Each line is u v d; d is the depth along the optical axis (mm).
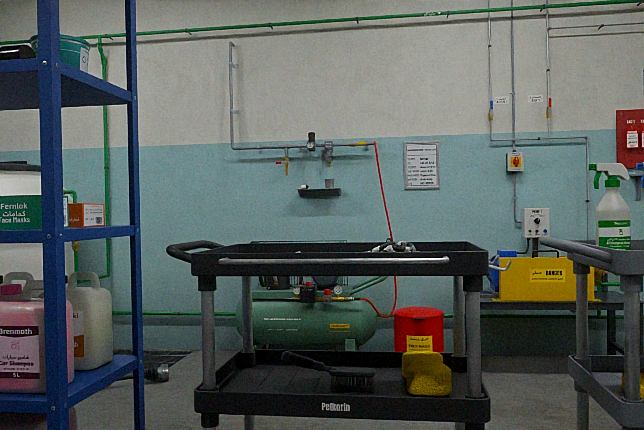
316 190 3981
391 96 3898
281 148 4015
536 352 3786
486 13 3799
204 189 4102
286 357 1589
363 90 3925
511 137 3788
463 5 3819
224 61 4066
